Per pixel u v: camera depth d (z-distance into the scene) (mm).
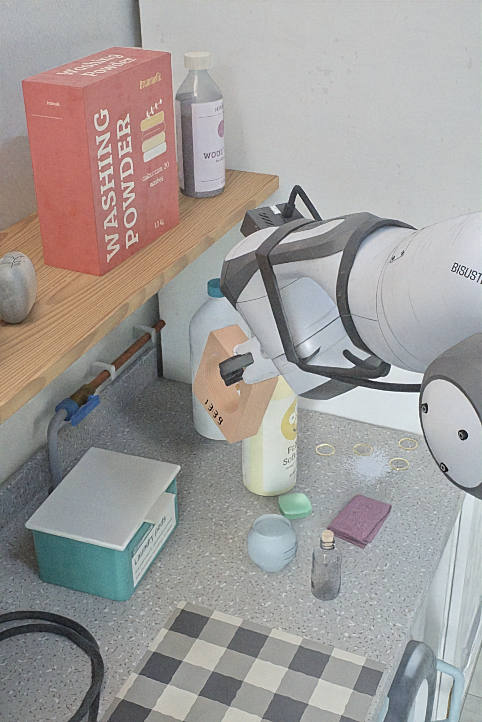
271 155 1511
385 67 1374
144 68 1169
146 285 1162
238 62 1463
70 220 1163
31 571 1355
